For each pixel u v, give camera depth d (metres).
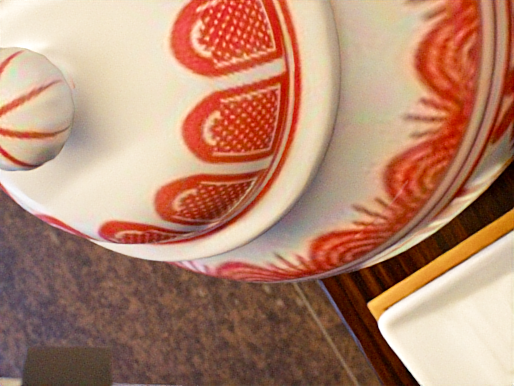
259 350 1.786
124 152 0.258
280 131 0.269
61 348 0.058
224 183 0.266
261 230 0.289
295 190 0.279
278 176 0.278
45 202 0.277
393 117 0.290
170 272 1.812
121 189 0.264
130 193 0.263
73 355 0.056
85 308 1.928
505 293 0.509
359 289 0.575
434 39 0.282
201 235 0.294
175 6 0.245
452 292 0.506
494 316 0.519
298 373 1.767
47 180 0.272
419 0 0.278
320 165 0.279
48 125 0.241
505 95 0.305
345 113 0.288
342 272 0.346
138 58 0.248
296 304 1.721
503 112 0.308
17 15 0.258
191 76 0.248
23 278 1.972
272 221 0.286
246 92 0.255
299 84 0.266
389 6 0.278
